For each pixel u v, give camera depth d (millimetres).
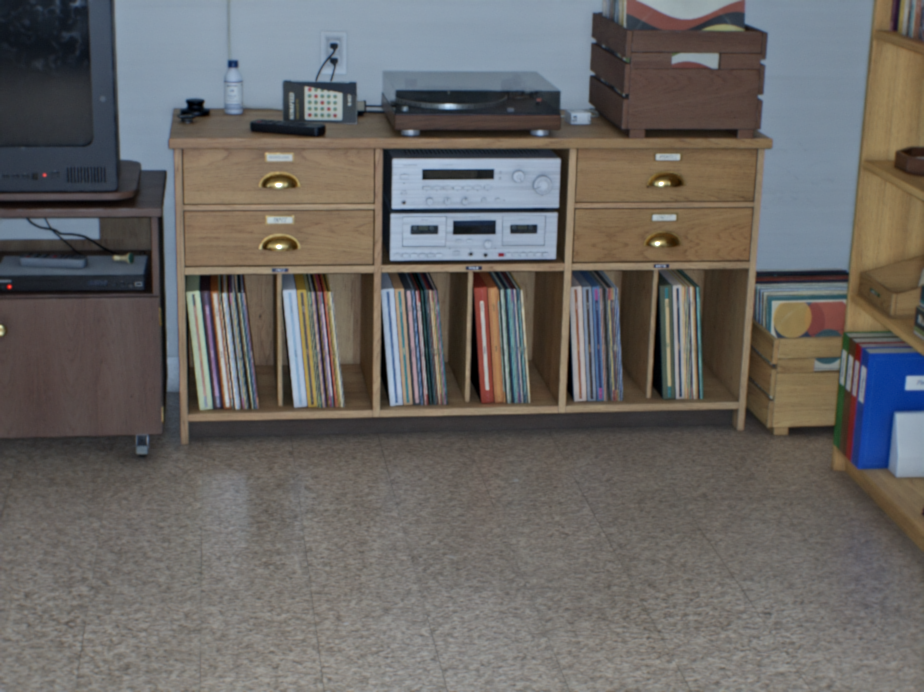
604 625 3499
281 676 3257
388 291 4428
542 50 4715
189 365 4762
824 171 4934
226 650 3352
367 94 4683
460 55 4687
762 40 4320
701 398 4642
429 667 3307
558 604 3588
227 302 4378
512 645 3404
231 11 4567
